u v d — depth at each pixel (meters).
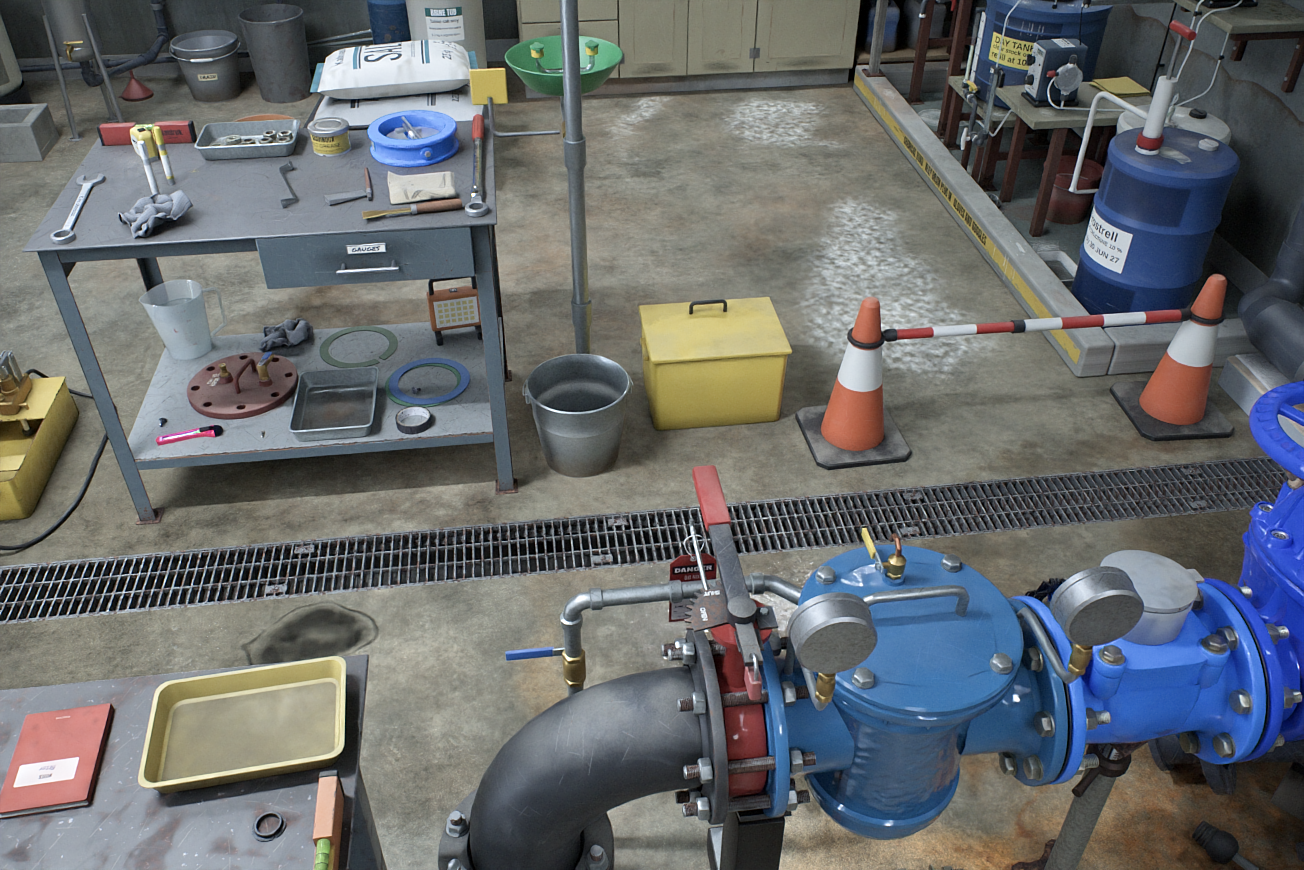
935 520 2.815
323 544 2.748
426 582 2.629
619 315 3.601
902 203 4.266
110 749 1.398
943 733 1.524
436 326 3.077
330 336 3.118
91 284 3.755
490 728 2.290
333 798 1.285
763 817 1.636
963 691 1.444
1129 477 2.957
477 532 2.800
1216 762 1.674
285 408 2.846
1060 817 2.127
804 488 2.907
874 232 4.072
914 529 2.781
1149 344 3.268
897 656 1.485
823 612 1.278
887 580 1.588
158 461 2.687
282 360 2.985
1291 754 2.011
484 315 2.557
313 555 2.739
